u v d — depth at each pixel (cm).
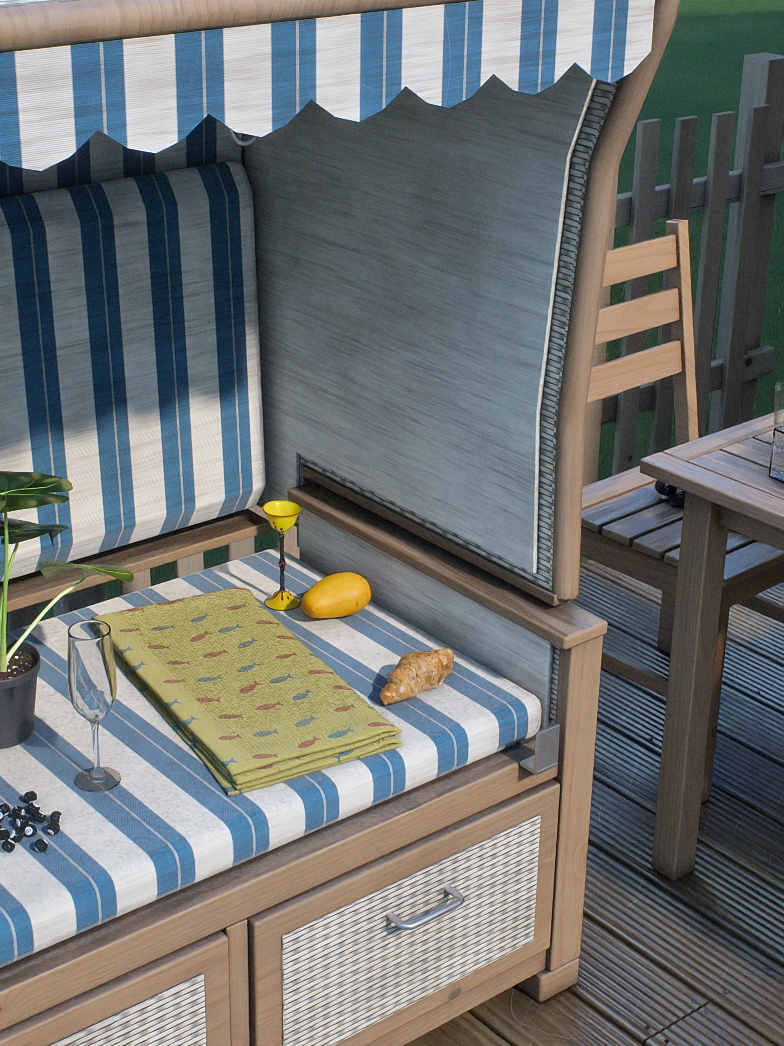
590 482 433.6
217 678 251.8
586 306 231.5
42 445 265.4
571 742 253.8
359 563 281.3
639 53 208.6
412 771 239.7
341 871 233.4
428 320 254.8
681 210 422.2
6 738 237.0
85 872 213.2
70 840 219.1
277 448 293.1
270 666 255.1
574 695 250.7
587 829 263.1
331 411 278.7
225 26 171.9
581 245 228.4
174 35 168.9
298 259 275.5
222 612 270.0
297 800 228.7
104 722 244.4
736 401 459.6
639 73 214.4
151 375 274.1
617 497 331.6
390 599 277.2
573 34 201.0
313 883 230.8
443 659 255.1
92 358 266.6
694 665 282.5
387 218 256.2
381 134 252.6
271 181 276.0
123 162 267.0
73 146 165.9
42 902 208.2
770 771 330.9
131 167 268.2
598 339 330.6
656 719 347.0
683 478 267.1
